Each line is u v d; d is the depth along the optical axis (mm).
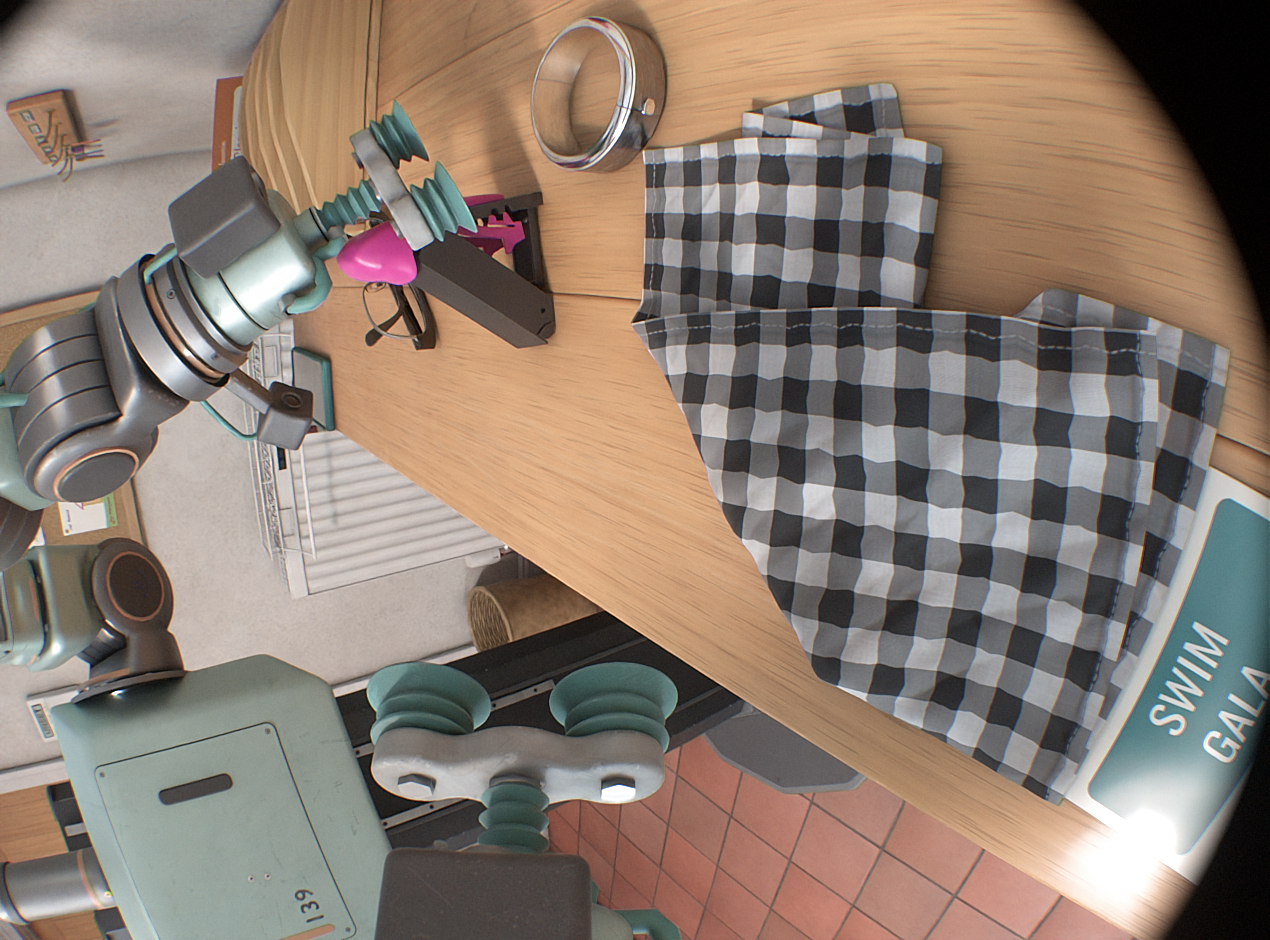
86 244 1011
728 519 218
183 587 1372
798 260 188
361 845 509
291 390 315
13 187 858
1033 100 109
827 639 191
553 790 152
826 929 1245
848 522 187
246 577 1459
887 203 150
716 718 962
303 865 479
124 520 1233
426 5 349
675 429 261
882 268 157
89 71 484
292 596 1403
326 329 640
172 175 1067
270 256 218
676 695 166
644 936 1943
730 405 214
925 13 123
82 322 223
